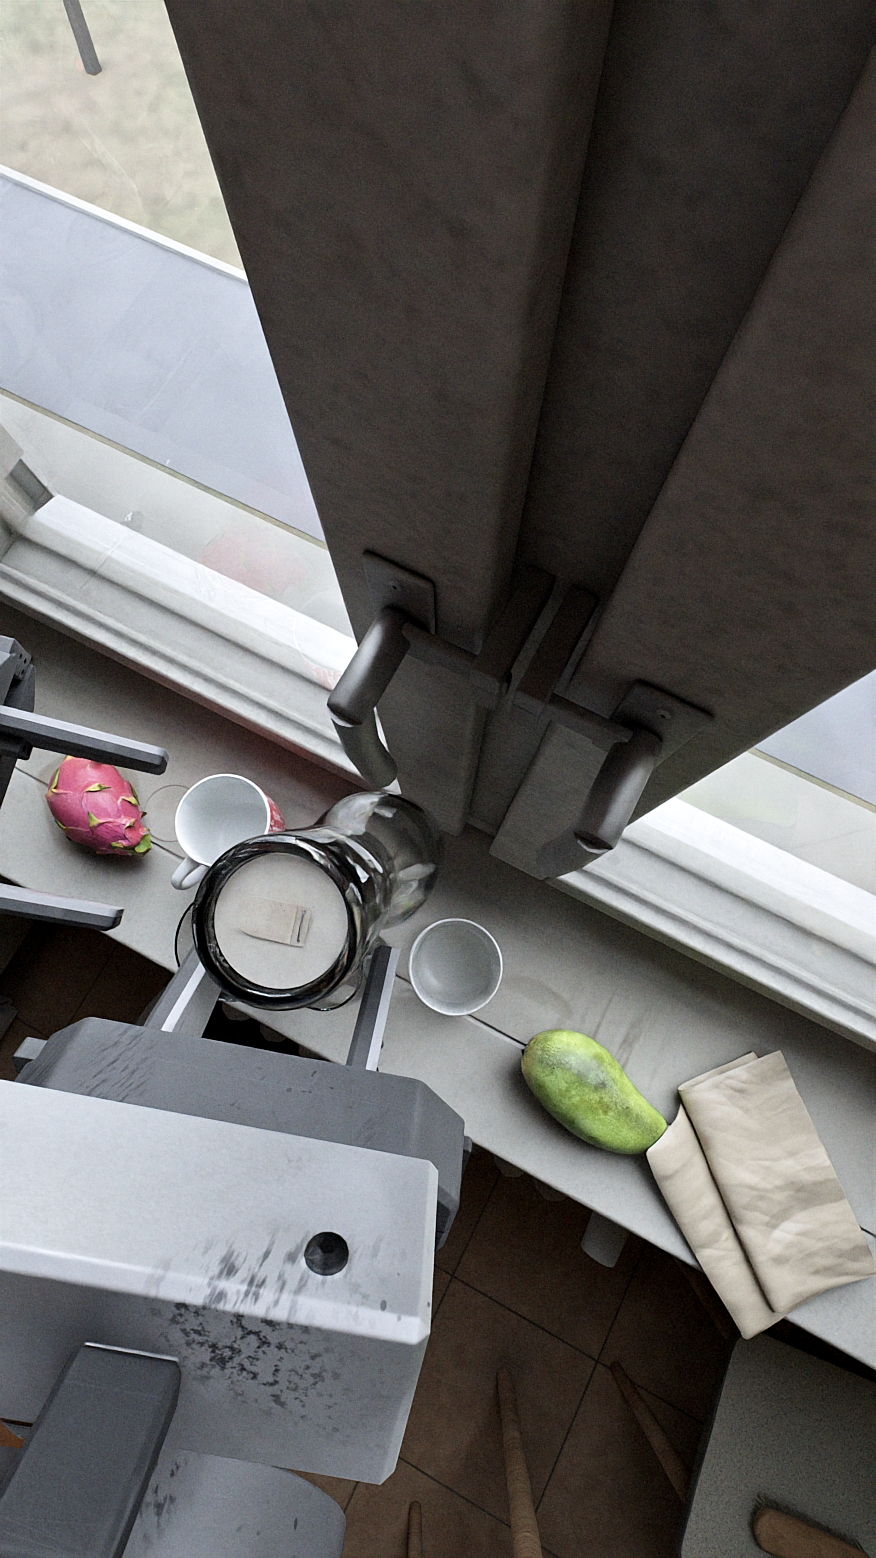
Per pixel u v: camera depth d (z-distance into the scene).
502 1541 1.329
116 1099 0.164
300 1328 0.073
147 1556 0.098
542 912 0.677
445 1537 1.330
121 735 0.716
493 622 0.225
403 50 0.082
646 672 0.189
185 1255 0.076
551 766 0.308
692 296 0.116
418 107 0.087
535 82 0.079
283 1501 0.112
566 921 0.675
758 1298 0.598
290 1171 0.089
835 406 0.096
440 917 0.676
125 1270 0.073
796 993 0.563
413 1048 0.649
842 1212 0.600
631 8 0.087
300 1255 0.078
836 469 0.105
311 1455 0.078
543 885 0.683
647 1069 0.645
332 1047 0.649
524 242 0.097
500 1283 1.426
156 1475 0.104
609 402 0.144
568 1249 1.440
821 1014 0.561
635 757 0.212
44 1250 0.073
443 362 0.123
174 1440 0.078
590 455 0.160
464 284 0.107
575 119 0.089
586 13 0.078
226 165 0.108
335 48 0.085
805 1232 0.600
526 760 0.402
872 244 0.077
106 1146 0.087
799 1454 0.983
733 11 0.083
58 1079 0.165
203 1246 0.077
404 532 0.184
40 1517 0.060
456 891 0.681
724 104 0.091
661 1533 1.332
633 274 0.117
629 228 0.111
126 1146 0.088
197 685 0.622
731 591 0.142
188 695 0.658
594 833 0.208
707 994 0.660
